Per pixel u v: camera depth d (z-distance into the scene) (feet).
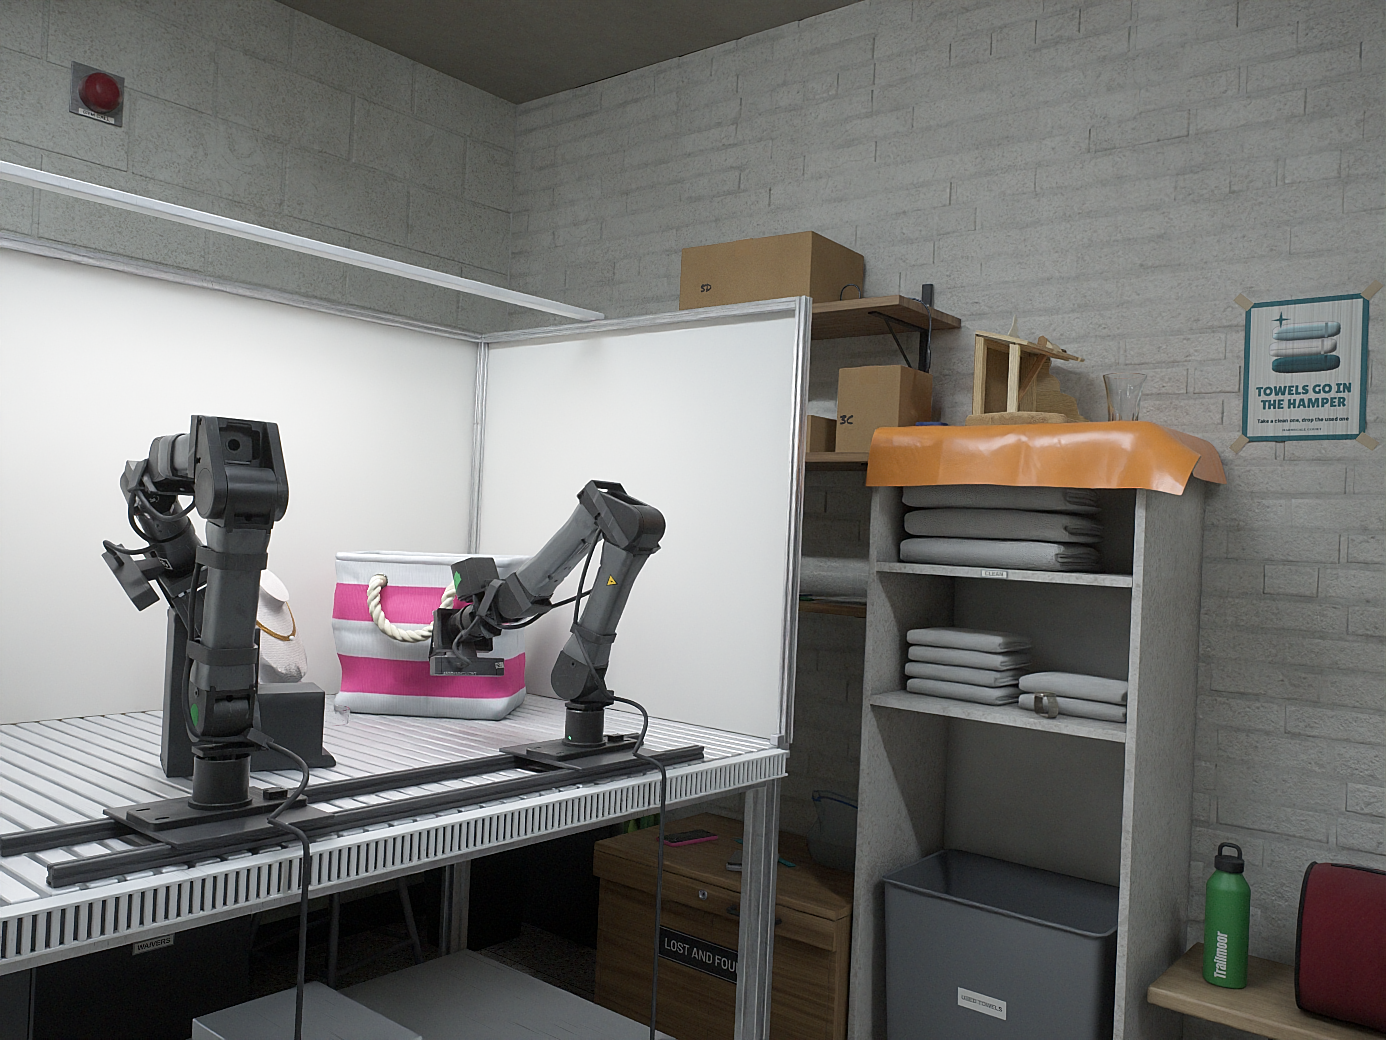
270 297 7.278
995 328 8.523
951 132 8.816
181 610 5.074
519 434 8.414
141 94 9.005
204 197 9.432
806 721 9.466
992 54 8.626
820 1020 7.645
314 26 10.162
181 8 9.219
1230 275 7.485
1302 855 7.082
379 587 6.935
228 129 9.564
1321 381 7.103
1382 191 6.932
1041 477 6.832
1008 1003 7.044
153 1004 7.215
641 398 7.628
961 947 7.244
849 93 9.430
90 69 8.665
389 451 8.087
